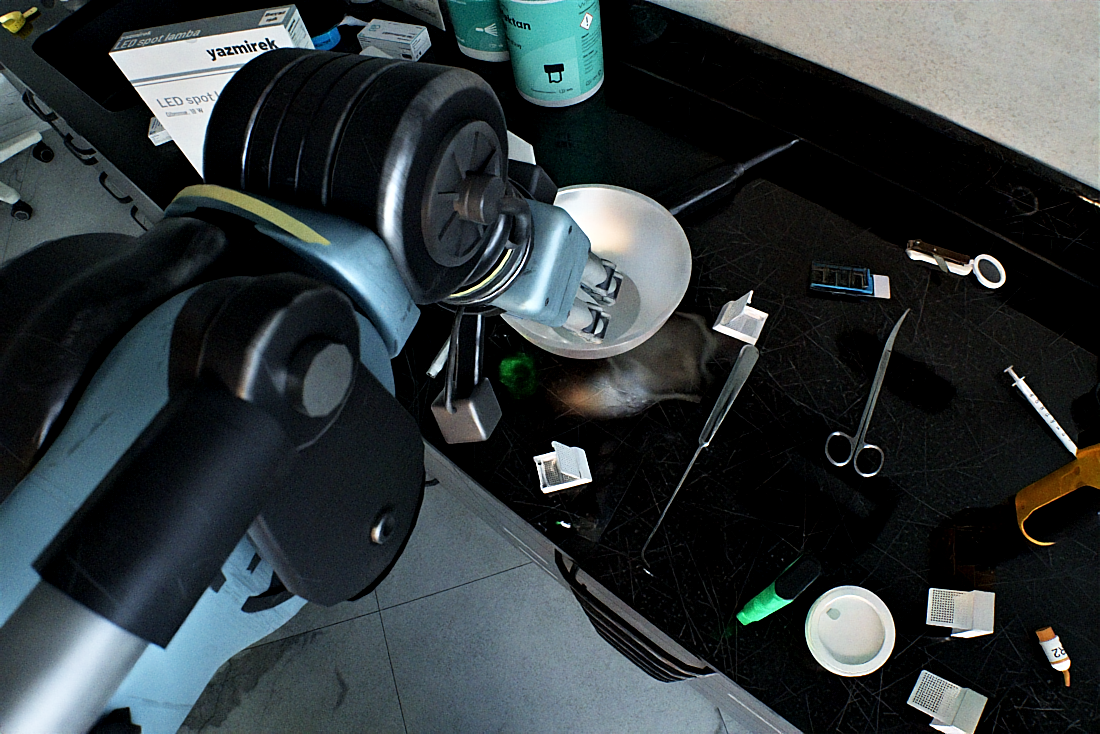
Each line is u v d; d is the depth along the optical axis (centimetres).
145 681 11.9
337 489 12.6
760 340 55.5
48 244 15.4
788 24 59.6
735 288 58.4
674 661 52.2
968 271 55.6
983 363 51.7
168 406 7.9
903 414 50.5
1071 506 38.6
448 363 28.8
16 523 10.9
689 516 48.8
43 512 11.1
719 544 47.5
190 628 12.7
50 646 5.9
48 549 6.7
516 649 125.7
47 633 6.0
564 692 120.5
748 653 43.3
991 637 41.3
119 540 6.5
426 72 17.5
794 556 46.3
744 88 66.9
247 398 7.8
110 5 110.2
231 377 7.8
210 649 13.5
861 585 44.5
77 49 109.6
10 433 12.2
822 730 40.1
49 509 11.2
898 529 46.1
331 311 8.9
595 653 123.6
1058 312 53.1
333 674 126.6
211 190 15.6
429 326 60.3
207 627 13.2
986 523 45.2
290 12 54.7
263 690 126.1
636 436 52.6
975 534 45.0
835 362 53.6
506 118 73.4
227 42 55.3
